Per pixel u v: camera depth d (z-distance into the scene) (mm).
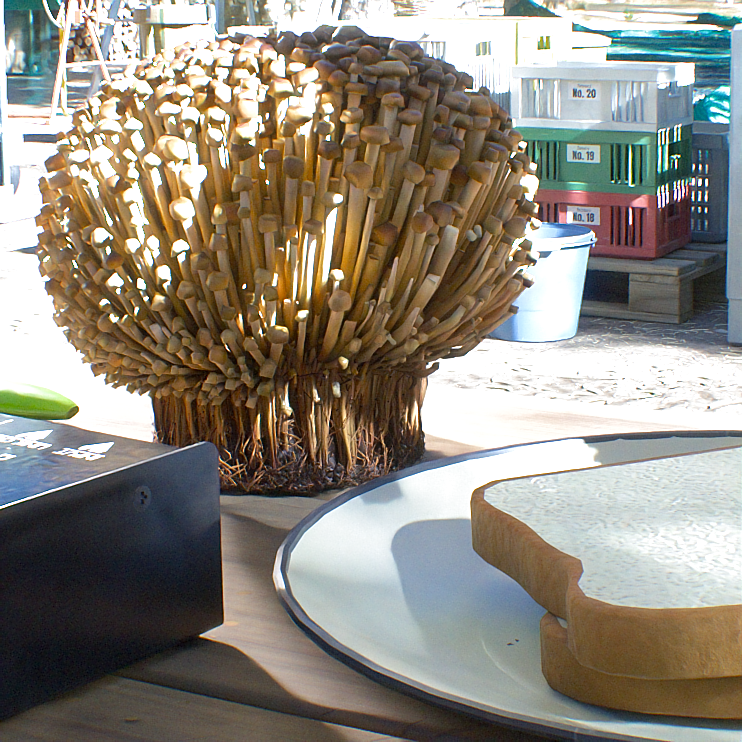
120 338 516
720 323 4719
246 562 475
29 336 4661
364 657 349
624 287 5141
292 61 523
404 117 502
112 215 532
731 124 4336
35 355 728
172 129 507
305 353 518
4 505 363
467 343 538
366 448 538
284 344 514
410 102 519
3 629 364
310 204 489
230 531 501
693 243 5075
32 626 371
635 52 18416
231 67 517
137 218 494
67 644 380
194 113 498
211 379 504
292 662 406
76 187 535
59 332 4708
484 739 365
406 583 426
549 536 394
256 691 391
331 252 505
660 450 506
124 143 527
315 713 383
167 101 511
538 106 4843
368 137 494
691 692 356
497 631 415
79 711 379
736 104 4315
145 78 521
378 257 506
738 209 4362
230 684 395
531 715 342
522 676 388
